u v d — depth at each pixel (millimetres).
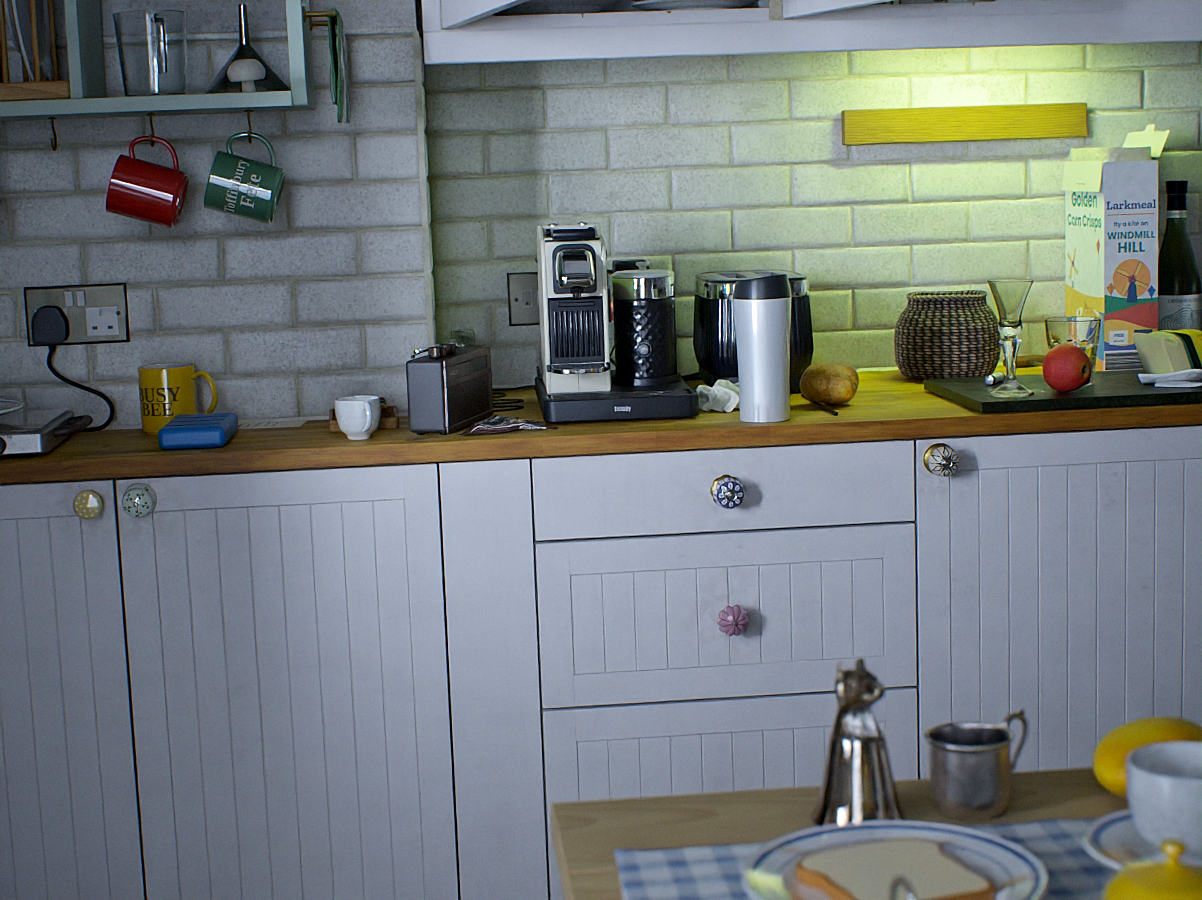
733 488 2647
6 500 2600
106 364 2866
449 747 2704
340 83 2650
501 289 3203
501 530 2667
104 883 2687
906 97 3221
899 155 3233
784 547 2707
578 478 2667
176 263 2855
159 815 2680
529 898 2745
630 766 2732
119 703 2653
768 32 2884
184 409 2797
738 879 1402
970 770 1501
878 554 2721
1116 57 3242
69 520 2612
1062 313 3295
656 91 3181
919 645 2746
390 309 2893
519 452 2634
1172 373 2772
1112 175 3076
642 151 3192
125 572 2628
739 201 3219
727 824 1527
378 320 2896
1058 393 2752
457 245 3186
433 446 2623
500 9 2523
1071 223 3238
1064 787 1584
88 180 2826
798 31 2888
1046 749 2785
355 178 2866
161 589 2637
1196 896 1107
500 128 3168
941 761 1513
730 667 2724
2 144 2812
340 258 2875
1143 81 3257
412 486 2648
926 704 2758
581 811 1571
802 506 2701
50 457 2611
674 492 2682
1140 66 3252
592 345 2803
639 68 3173
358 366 2901
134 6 2805
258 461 2604
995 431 2691
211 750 2674
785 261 3239
